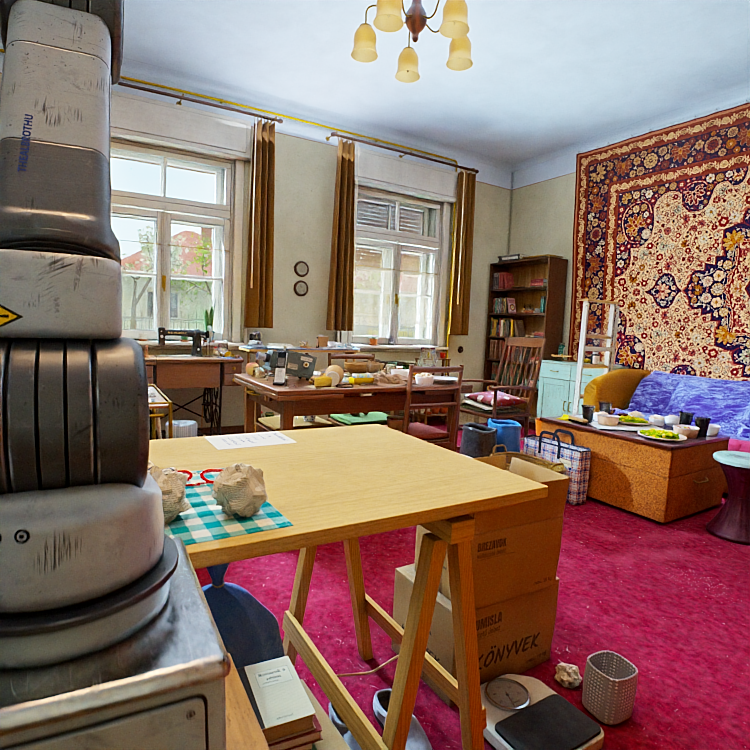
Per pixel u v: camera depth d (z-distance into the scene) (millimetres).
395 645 1619
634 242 4762
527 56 3629
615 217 4921
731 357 4033
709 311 4175
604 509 3062
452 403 2809
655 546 2526
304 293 4889
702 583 2140
